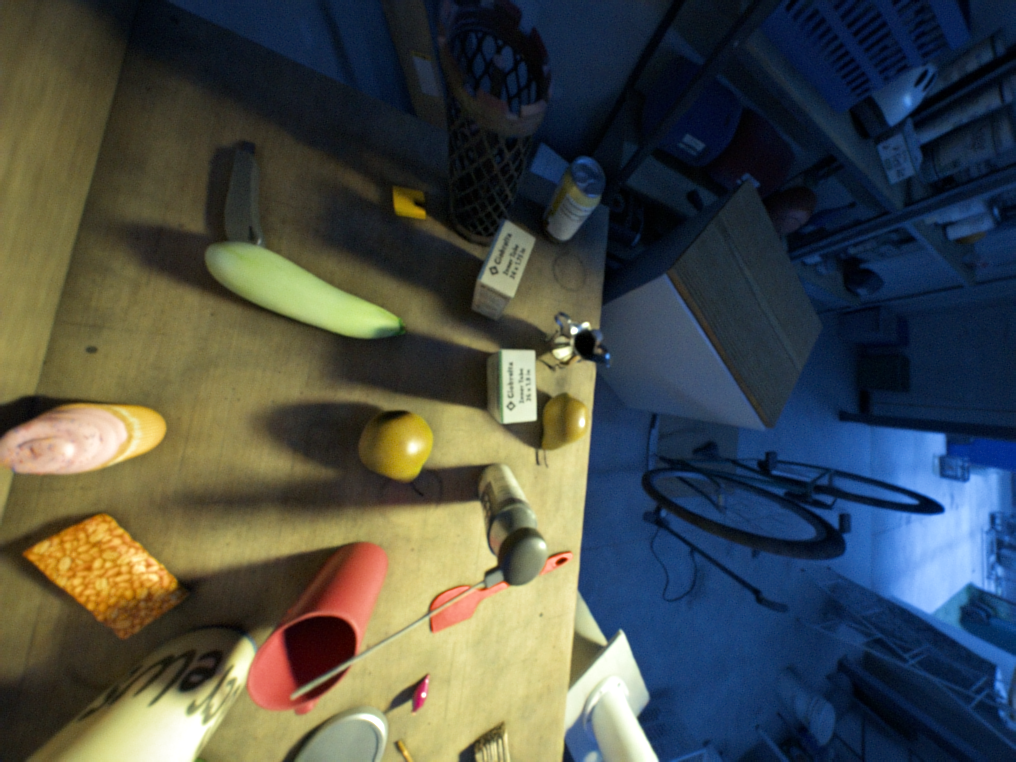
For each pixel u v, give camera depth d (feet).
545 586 1.275
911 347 9.232
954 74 2.507
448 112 0.691
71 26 0.674
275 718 0.866
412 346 1.071
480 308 1.109
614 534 4.978
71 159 0.702
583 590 4.660
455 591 1.096
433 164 1.128
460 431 1.137
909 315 9.088
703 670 5.854
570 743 1.630
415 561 1.049
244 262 0.734
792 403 7.808
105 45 0.736
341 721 0.913
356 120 1.017
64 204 0.700
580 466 1.379
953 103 3.054
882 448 10.552
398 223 1.065
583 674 1.694
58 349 0.713
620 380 4.512
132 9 0.780
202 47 0.848
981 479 17.374
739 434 6.689
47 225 0.677
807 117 2.269
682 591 5.668
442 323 1.121
